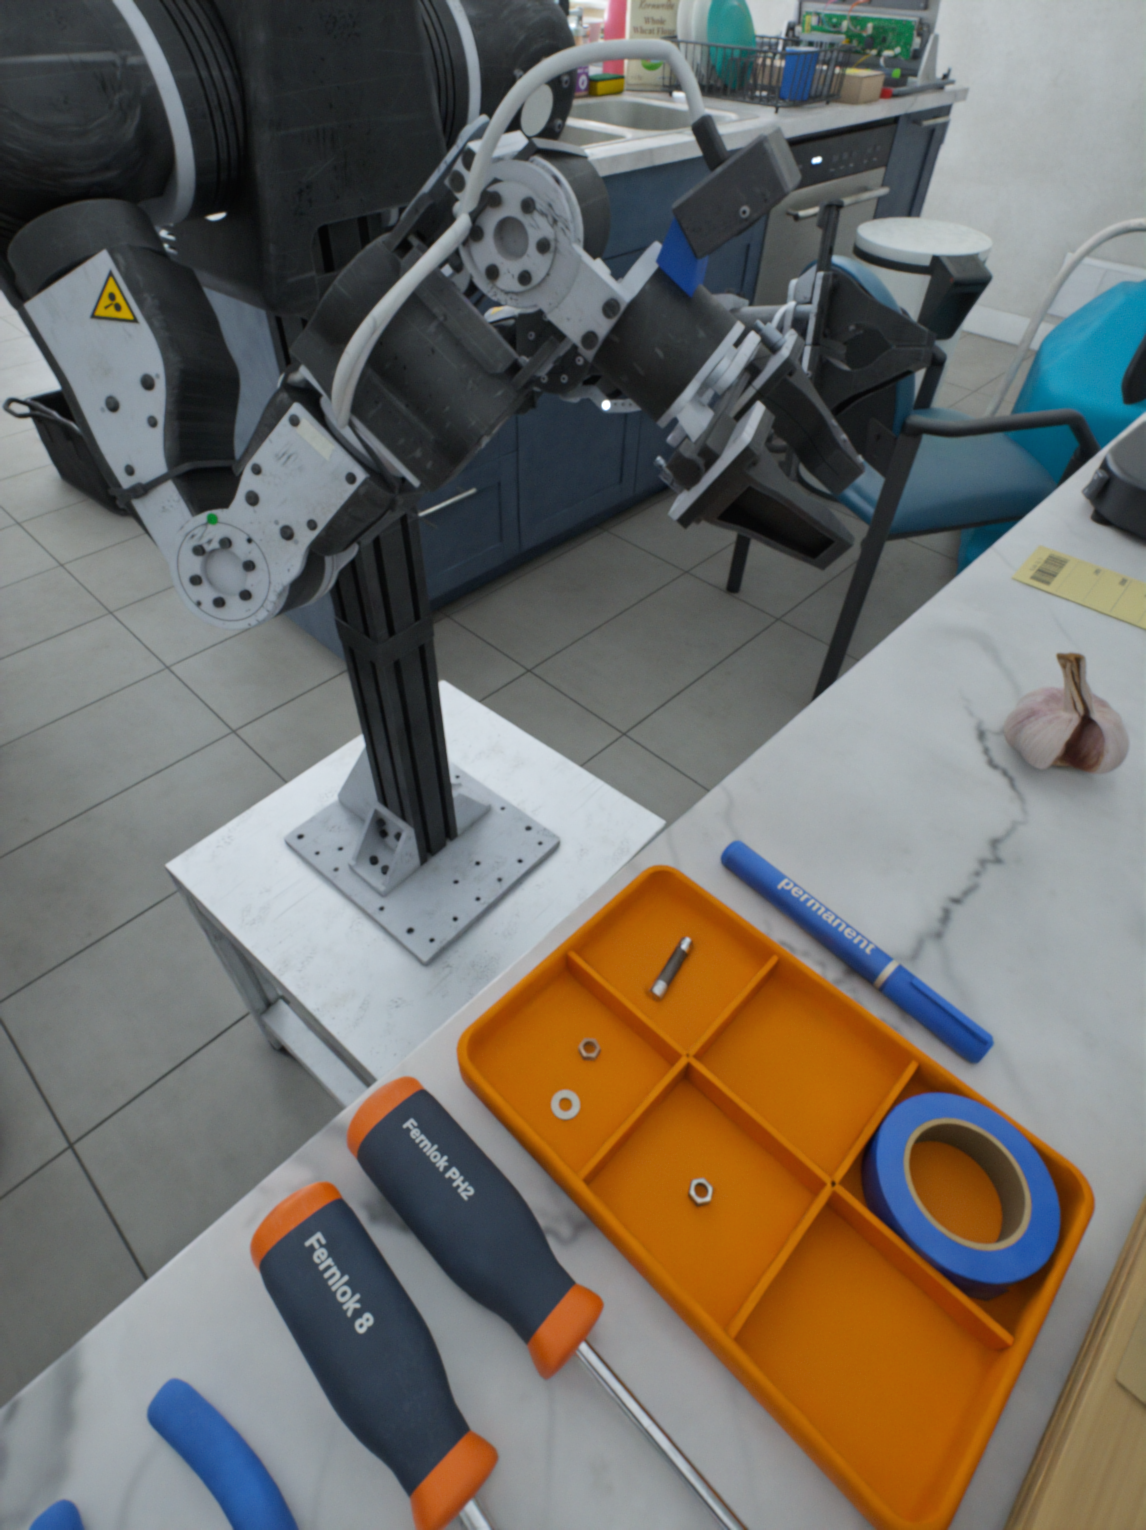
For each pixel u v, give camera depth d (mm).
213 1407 241
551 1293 248
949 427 1330
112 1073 1229
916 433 1354
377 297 348
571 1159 293
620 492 2250
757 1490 235
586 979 334
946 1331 259
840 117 2046
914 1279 266
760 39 2492
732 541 2330
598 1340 259
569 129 1861
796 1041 326
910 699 478
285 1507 224
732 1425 245
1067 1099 316
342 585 669
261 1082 1224
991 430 1345
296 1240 248
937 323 2091
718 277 2082
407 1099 281
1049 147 3095
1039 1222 264
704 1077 301
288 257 435
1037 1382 254
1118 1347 241
